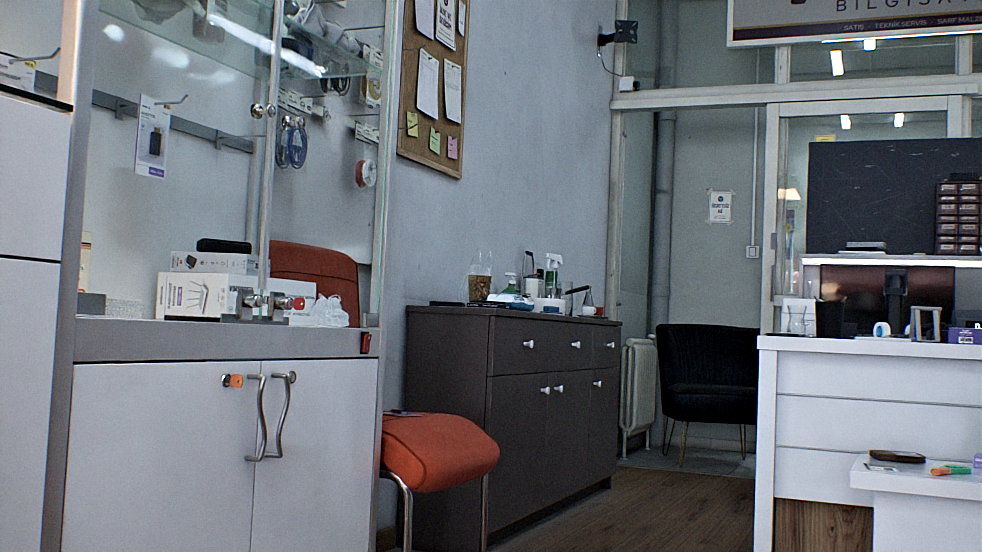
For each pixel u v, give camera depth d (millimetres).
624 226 5919
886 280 3106
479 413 3067
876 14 5022
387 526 3110
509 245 4086
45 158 1240
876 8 5024
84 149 1307
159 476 1460
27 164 1214
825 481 2791
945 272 4454
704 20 6644
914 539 2091
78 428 1309
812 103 5127
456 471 2218
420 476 2110
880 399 2752
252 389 1673
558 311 3881
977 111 9370
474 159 3717
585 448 4065
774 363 2839
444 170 3425
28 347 1221
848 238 4944
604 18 5405
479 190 3769
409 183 3208
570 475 3872
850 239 4940
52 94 1721
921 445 2703
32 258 1242
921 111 4932
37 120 1227
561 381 3737
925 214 4825
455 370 3110
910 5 4963
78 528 1312
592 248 5269
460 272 3613
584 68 5062
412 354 3172
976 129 9688
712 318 6473
